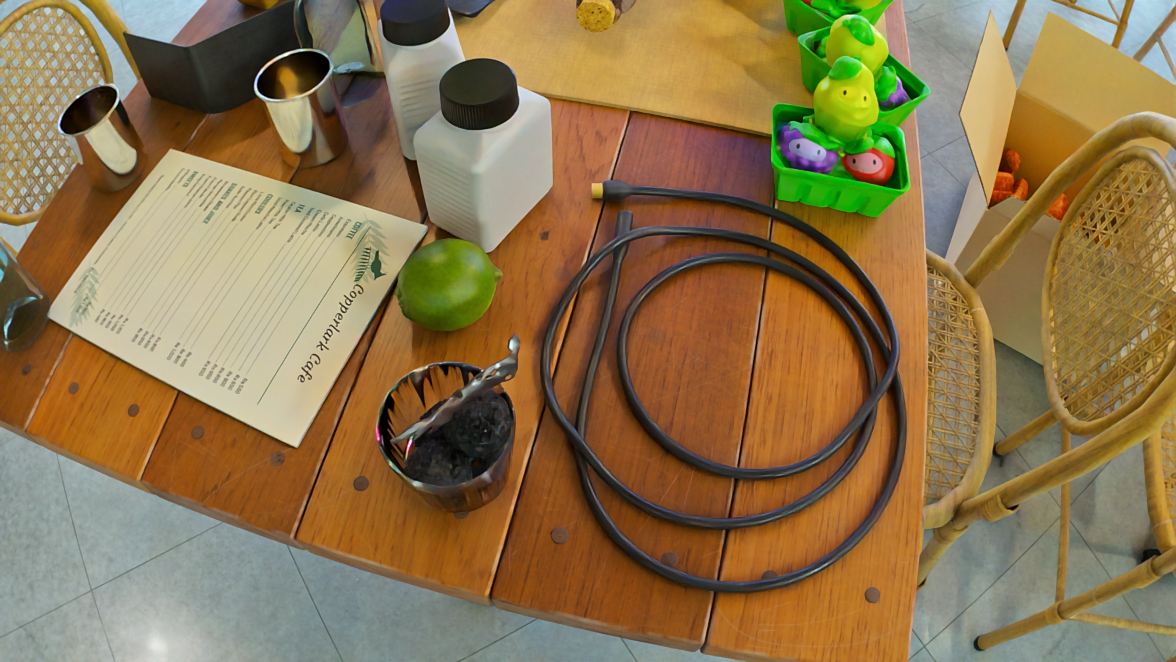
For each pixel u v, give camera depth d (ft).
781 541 1.556
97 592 3.748
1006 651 3.628
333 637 3.724
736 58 2.332
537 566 1.531
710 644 1.446
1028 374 4.558
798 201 2.039
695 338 1.813
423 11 1.792
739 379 1.757
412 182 2.063
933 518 2.560
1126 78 4.132
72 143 1.879
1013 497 2.279
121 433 1.660
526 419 1.702
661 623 1.469
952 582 3.864
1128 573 2.638
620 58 2.318
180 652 3.613
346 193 2.045
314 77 2.060
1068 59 4.305
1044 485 2.135
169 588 3.803
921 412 1.710
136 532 3.964
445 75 1.656
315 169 2.095
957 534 2.641
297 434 1.659
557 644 3.743
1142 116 2.039
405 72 1.830
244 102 2.255
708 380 1.755
